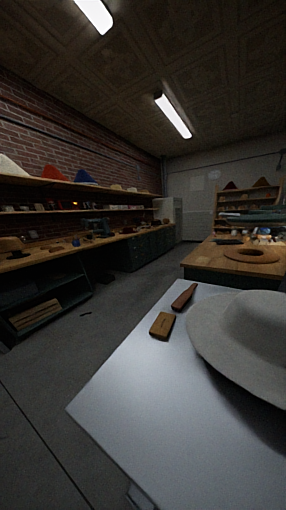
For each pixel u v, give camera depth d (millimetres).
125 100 1741
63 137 1778
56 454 633
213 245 1579
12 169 1206
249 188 3027
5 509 519
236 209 3422
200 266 1039
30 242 1655
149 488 212
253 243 1556
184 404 301
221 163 3283
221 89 1666
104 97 1675
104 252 2568
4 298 1107
